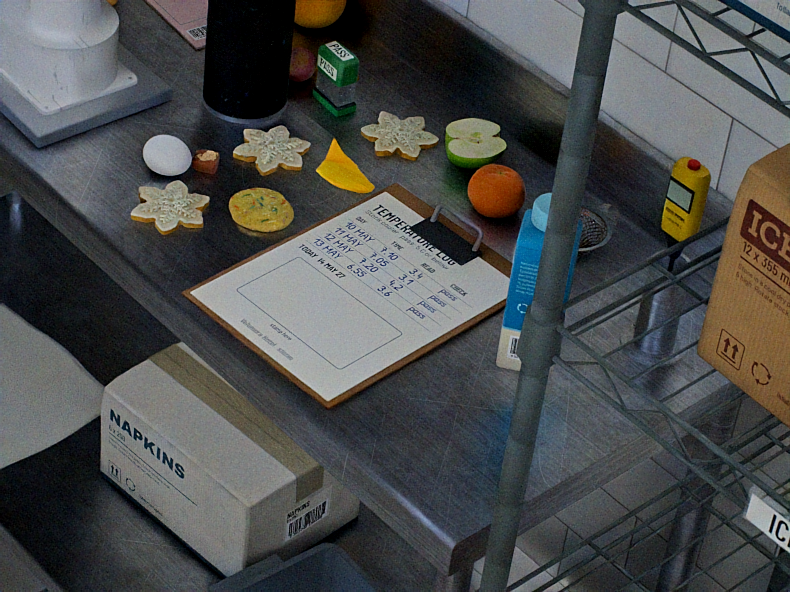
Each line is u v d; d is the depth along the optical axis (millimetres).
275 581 2827
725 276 1704
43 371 3207
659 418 2232
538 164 2546
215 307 2285
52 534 2962
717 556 2614
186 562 2950
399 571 2978
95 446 3101
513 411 1854
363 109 2594
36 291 3343
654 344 2293
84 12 2469
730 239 1684
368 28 2707
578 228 2185
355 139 2546
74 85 2499
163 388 2958
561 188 1696
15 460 3060
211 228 2394
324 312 2297
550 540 2862
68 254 3418
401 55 2677
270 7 2452
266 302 2300
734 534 2575
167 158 2428
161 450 2908
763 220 1647
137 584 2910
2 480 3030
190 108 2560
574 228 1723
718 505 2577
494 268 2382
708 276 2408
